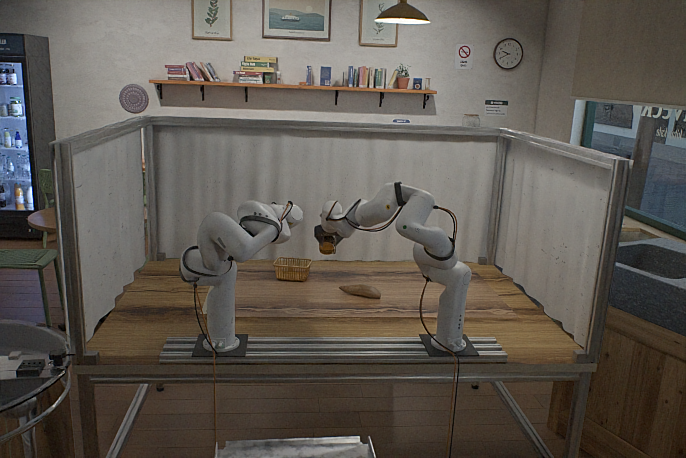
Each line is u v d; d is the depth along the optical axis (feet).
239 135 10.053
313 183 10.358
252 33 20.558
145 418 9.996
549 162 8.803
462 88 21.709
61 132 20.773
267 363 6.843
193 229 10.363
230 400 10.663
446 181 10.569
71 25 19.945
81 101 20.581
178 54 20.500
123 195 8.807
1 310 14.058
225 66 20.745
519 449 9.579
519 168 9.874
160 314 8.069
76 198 6.766
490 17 21.174
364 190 10.502
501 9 21.140
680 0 13.916
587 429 9.457
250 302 8.603
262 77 20.955
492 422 10.313
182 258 6.279
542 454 8.266
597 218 7.321
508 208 10.429
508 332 7.963
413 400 10.920
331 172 10.344
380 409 10.580
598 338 7.094
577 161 7.918
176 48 20.446
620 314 8.752
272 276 9.734
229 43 20.569
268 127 9.878
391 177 10.472
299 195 10.412
